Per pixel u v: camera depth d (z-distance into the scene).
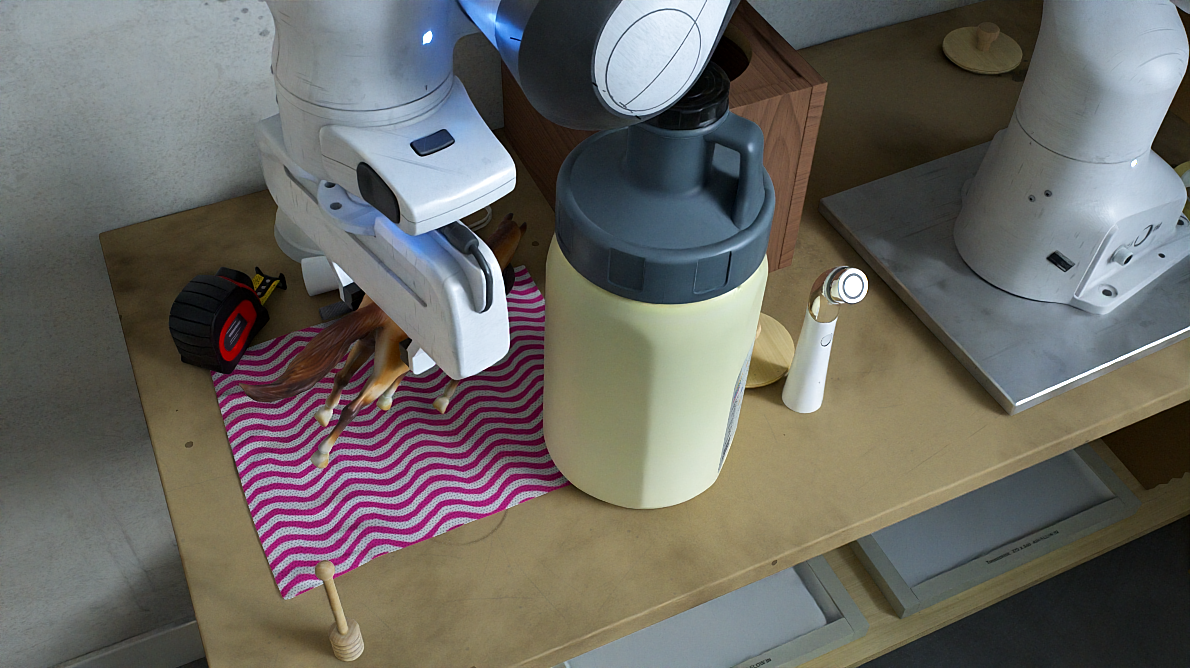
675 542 0.847
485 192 0.555
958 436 0.919
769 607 1.380
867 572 1.432
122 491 1.310
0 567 1.310
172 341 0.968
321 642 0.787
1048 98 0.895
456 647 0.787
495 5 0.505
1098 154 0.900
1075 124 0.889
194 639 1.550
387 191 0.538
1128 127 0.880
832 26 1.285
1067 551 1.459
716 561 0.837
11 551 1.300
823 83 0.897
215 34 0.975
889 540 1.441
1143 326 0.982
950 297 1.000
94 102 0.971
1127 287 1.000
